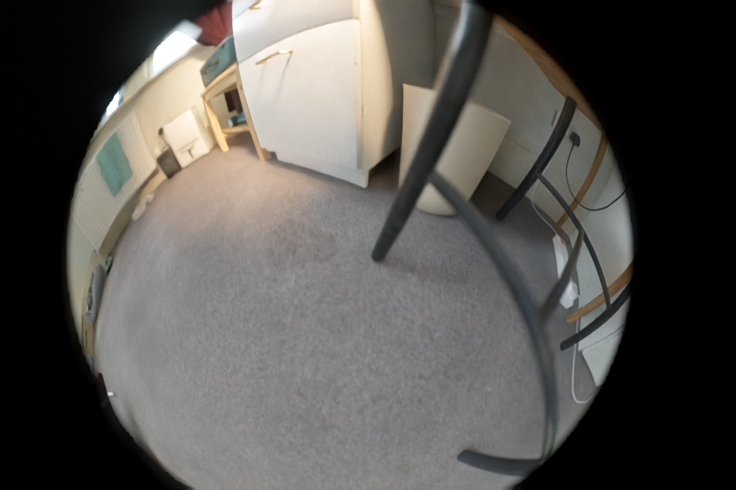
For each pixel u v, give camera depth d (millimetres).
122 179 336
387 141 384
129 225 535
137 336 205
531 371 170
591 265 173
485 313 258
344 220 383
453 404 181
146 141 441
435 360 227
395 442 157
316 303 288
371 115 273
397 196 183
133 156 361
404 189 167
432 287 294
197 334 247
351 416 189
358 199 419
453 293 285
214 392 189
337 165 394
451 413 172
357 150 310
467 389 191
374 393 208
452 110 82
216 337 248
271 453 138
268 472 107
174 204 510
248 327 263
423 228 366
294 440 160
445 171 278
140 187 584
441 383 205
